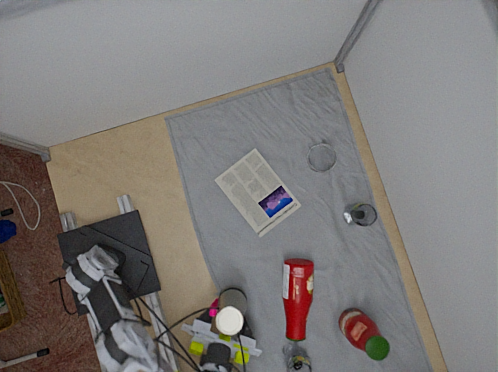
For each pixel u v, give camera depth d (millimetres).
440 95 694
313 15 802
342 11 825
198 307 1072
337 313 1070
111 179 1102
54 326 1766
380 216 1098
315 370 1059
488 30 534
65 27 585
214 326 1068
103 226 1054
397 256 1088
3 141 904
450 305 919
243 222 1093
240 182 1102
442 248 869
